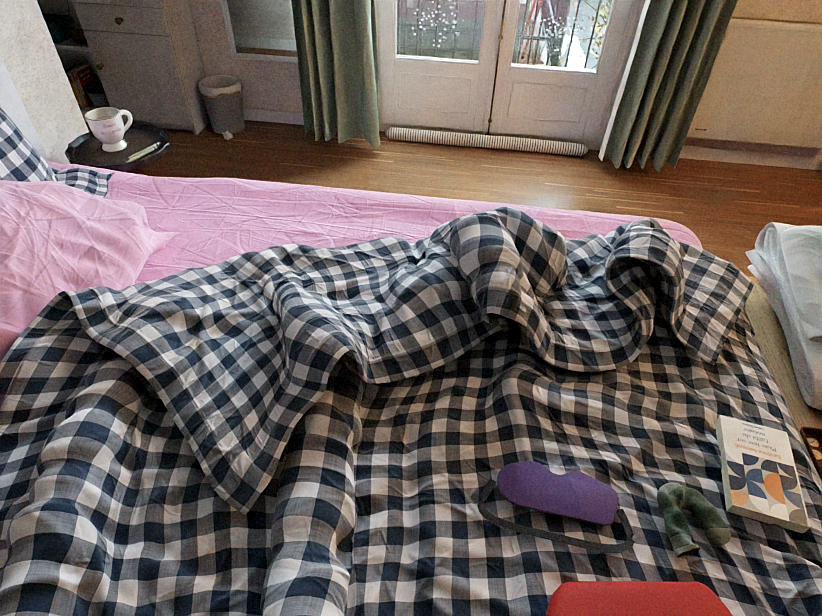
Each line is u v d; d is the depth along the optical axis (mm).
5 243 1033
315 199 1541
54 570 683
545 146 2962
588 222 1488
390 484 851
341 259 1192
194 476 851
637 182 2793
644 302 1052
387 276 1153
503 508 833
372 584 738
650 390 1002
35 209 1117
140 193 1557
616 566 768
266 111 3156
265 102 3129
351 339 910
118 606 700
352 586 725
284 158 2865
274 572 687
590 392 981
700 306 1120
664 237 1125
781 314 1237
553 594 713
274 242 1402
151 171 2717
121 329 968
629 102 2650
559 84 2838
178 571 743
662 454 921
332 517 751
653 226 1221
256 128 3126
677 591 712
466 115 3014
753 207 2643
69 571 698
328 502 764
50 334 993
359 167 2817
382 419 954
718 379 1041
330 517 750
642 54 2508
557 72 2799
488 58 2795
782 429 947
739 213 2597
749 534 820
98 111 1794
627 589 711
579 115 2932
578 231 1469
